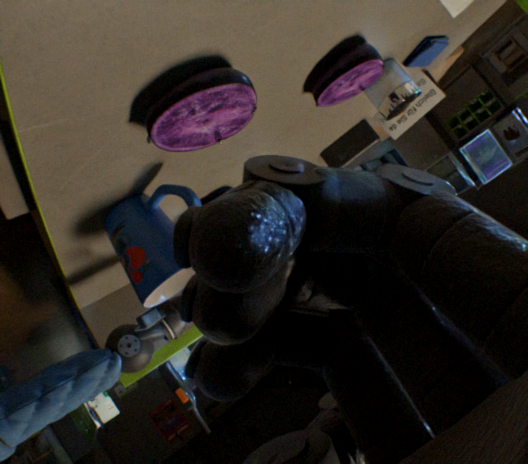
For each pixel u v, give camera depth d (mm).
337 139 660
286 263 64
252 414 10036
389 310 62
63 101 170
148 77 200
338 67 312
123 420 10276
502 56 3973
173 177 363
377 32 326
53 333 3480
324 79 325
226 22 196
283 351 74
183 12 168
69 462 5158
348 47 324
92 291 544
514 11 2956
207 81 207
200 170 393
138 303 658
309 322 77
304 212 51
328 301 70
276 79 304
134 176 305
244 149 418
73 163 227
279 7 210
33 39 124
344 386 71
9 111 149
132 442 10074
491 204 5059
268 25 223
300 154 598
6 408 299
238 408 11480
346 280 68
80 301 549
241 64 250
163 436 10632
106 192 296
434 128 4865
